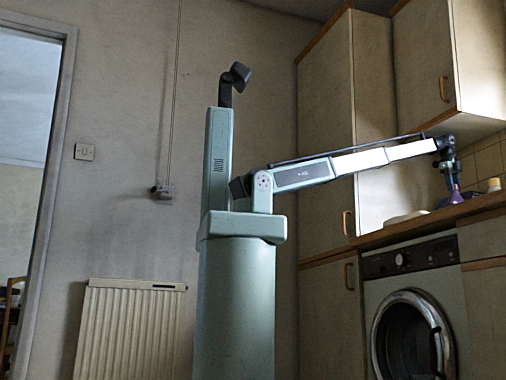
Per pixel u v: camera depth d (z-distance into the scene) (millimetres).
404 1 2670
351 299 2296
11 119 5008
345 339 2302
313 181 1973
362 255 2287
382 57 2680
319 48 2954
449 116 2257
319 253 2628
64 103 2620
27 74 4171
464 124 2330
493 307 1574
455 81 2241
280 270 2813
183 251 2645
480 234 1653
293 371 2682
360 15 2705
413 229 1918
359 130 2494
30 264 2412
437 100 2329
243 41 3147
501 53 2392
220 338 1608
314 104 2916
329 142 2684
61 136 2567
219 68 3031
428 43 2448
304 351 2647
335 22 2815
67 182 2532
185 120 2857
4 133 5344
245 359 1589
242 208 1816
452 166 2355
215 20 3115
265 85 3117
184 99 2891
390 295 1995
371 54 2658
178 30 3001
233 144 2925
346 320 2313
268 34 3231
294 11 3303
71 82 2680
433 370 1675
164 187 2628
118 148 2672
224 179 2027
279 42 3245
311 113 2937
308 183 1961
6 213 5903
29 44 3759
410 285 1963
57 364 2302
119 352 2351
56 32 2728
